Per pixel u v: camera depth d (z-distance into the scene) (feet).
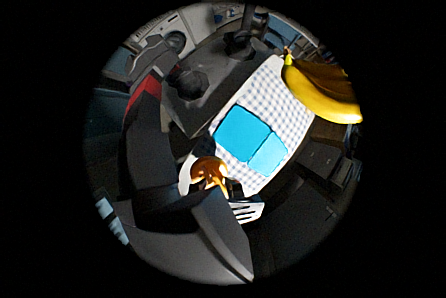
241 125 0.988
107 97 1.174
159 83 0.223
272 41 1.657
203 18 1.373
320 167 2.255
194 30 1.922
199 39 2.694
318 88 0.173
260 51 1.210
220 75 1.412
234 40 0.945
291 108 0.976
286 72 0.251
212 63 1.360
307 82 0.201
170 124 4.060
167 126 4.091
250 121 0.958
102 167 2.362
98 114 1.032
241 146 0.992
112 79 1.291
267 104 1.002
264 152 0.978
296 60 0.258
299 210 2.324
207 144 1.145
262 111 1.026
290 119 1.007
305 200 2.415
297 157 3.965
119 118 2.361
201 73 1.392
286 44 1.584
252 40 1.140
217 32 2.772
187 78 1.127
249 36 0.794
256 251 2.645
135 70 0.238
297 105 0.954
